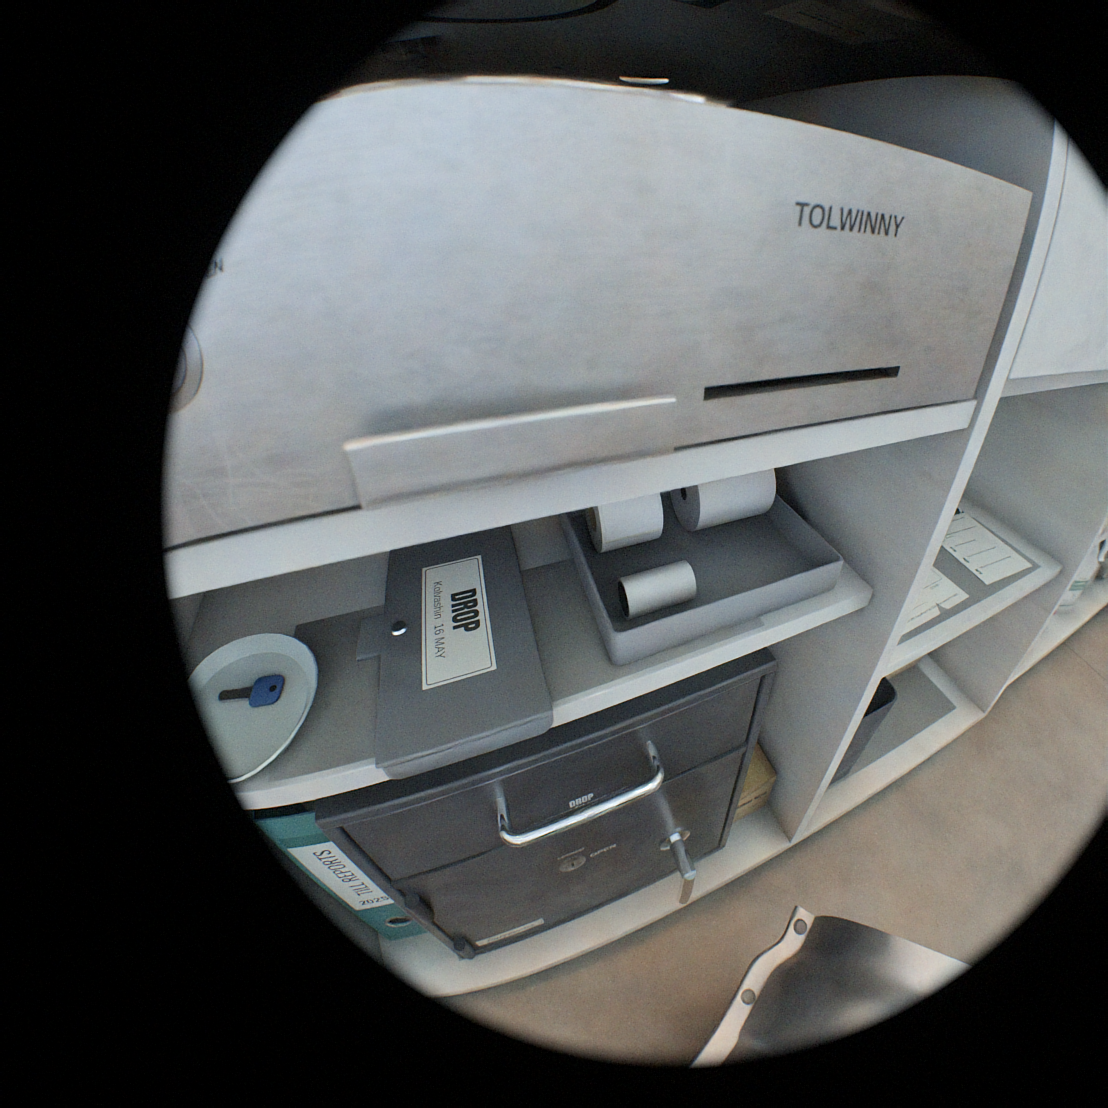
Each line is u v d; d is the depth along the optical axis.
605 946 0.569
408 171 0.103
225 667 0.263
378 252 0.109
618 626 0.330
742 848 0.586
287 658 0.278
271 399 0.113
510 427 0.130
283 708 0.251
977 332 0.228
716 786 0.465
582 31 0.319
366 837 0.276
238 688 0.255
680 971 0.549
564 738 0.316
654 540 0.412
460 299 0.124
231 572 0.133
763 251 0.156
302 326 0.109
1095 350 0.305
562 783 0.338
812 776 0.516
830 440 0.227
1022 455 0.640
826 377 0.209
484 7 0.248
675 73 0.447
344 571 0.358
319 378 0.117
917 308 0.201
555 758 0.318
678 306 0.153
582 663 0.306
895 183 0.164
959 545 0.629
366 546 0.151
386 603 0.309
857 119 0.302
